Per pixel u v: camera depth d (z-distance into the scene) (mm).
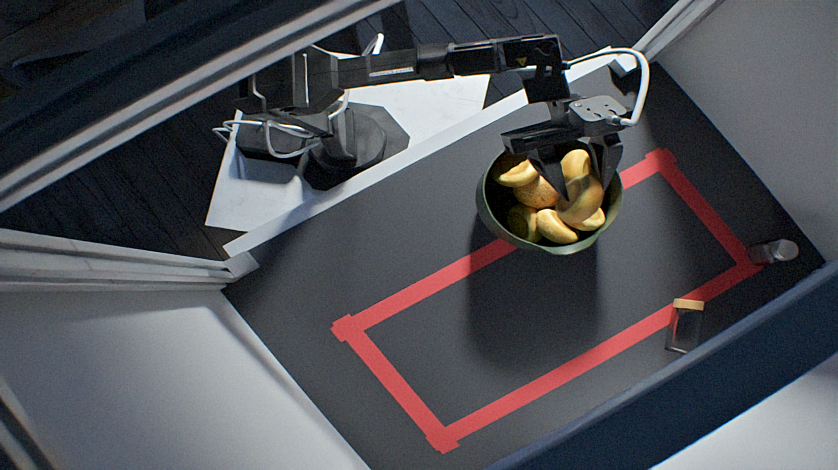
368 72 803
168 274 765
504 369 1122
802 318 277
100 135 327
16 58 1807
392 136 1264
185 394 654
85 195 1999
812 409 748
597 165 824
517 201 1145
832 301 278
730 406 273
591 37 2058
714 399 274
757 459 711
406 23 2060
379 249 1144
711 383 274
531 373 1122
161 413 571
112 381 533
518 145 773
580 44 2055
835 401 734
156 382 613
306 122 992
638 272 1140
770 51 900
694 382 274
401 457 1106
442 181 1156
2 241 443
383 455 1106
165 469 498
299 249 1143
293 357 1123
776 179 1114
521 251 1144
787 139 1010
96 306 618
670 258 1143
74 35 1988
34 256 472
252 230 1150
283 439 822
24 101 303
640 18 2067
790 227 1150
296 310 1132
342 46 2051
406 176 1157
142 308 729
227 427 686
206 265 982
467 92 1284
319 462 879
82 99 313
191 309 899
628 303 1135
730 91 1054
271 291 1135
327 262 1141
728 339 278
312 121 1011
